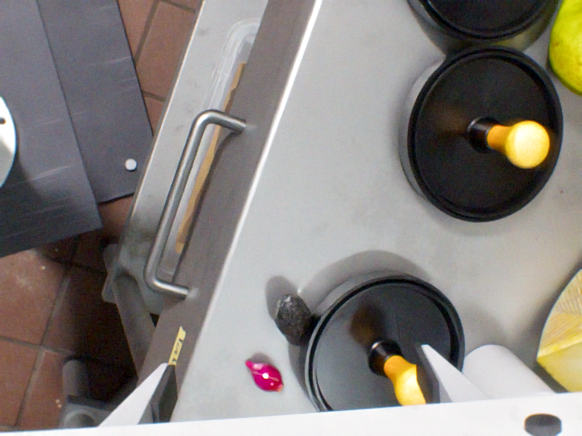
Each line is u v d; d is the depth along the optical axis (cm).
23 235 72.0
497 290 68.7
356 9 60.6
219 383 63.2
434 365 23.4
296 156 61.4
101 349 152.6
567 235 69.7
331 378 63.5
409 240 65.5
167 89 147.0
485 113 62.9
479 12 61.2
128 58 142.7
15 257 145.0
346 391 64.1
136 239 126.2
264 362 63.9
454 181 63.3
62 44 139.1
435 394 22.4
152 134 146.4
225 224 63.8
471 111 62.5
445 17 59.5
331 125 61.8
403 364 60.5
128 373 155.2
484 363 67.0
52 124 70.9
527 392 62.3
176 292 72.7
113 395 155.0
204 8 122.4
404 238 65.3
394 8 61.4
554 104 63.5
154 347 78.3
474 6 61.0
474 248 67.3
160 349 76.0
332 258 63.9
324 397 63.6
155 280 72.0
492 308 68.9
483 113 62.9
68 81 140.5
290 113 60.7
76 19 139.0
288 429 14.6
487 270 68.0
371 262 64.9
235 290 62.1
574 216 69.5
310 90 60.8
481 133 61.6
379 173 63.6
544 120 64.5
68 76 140.4
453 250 66.8
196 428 14.9
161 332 77.5
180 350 65.2
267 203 61.5
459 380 22.0
